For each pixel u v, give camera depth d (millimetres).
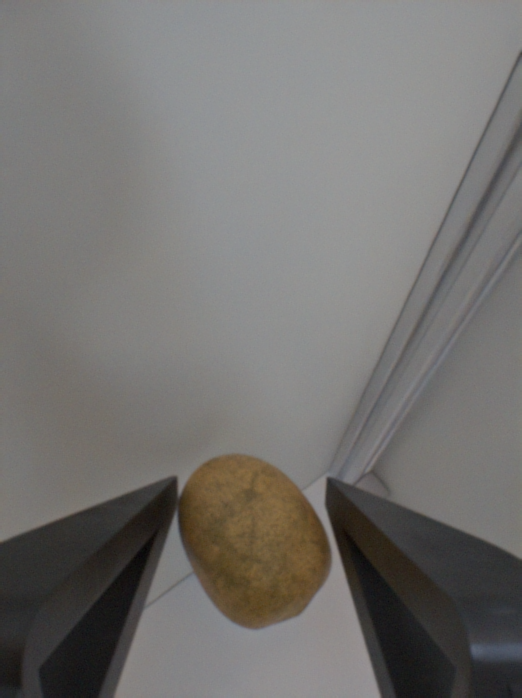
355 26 105
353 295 210
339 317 218
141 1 75
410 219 191
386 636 98
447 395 315
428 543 87
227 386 197
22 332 108
